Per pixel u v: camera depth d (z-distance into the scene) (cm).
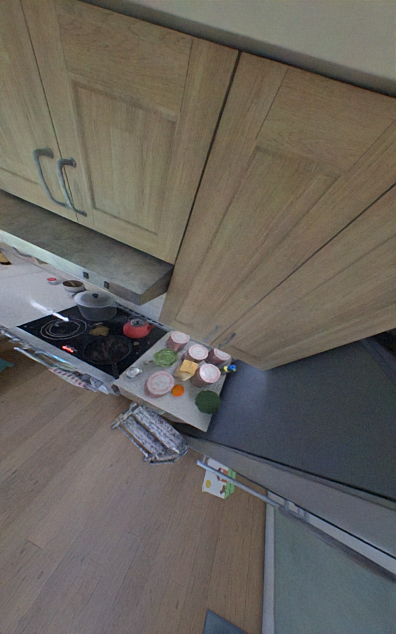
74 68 24.3
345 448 30.1
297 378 52.9
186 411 79.8
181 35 18.9
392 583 34.4
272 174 24.6
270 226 29.3
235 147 23.8
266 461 42.5
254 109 20.7
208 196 29.6
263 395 61.8
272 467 39.4
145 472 110.4
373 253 26.9
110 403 136.4
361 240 25.8
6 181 46.0
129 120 26.5
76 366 79.8
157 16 18.4
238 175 25.9
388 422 27.7
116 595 75.3
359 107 17.9
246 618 80.8
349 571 71.2
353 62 15.7
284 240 30.0
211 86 20.7
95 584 75.7
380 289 29.7
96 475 102.4
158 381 72.5
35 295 108.5
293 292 36.6
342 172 21.7
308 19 15.1
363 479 25.6
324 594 72.5
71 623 67.9
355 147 19.9
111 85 24.1
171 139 26.4
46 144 34.1
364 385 34.7
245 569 92.2
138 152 28.9
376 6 13.7
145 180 31.8
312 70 17.6
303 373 52.2
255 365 65.8
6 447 99.8
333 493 27.3
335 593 70.4
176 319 65.1
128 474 107.1
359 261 28.4
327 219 25.6
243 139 22.9
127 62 22.0
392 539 20.1
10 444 101.3
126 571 80.6
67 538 82.6
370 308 33.3
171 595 79.4
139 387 81.9
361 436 29.4
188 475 116.1
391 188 21.1
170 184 30.5
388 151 19.2
